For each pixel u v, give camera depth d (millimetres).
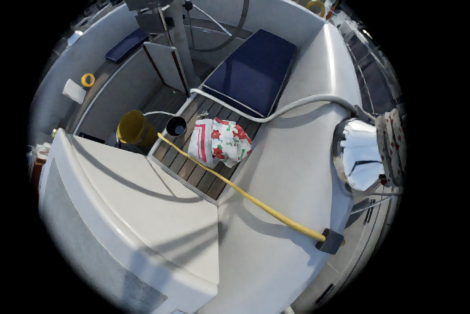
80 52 418
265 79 505
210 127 458
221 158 433
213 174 464
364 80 735
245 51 556
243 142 474
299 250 117
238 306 93
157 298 60
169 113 992
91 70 595
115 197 131
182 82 739
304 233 119
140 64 773
